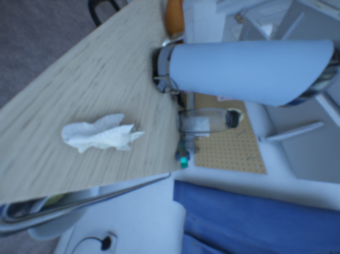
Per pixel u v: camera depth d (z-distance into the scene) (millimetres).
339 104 404
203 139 541
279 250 260
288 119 380
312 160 299
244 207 329
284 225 278
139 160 129
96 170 74
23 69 454
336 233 241
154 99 179
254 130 491
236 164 435
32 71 482
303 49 83
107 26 86
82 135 61
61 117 56
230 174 439
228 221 325
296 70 86
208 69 123
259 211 310
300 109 332
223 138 507
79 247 508
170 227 422
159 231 428
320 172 278
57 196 516
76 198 548
